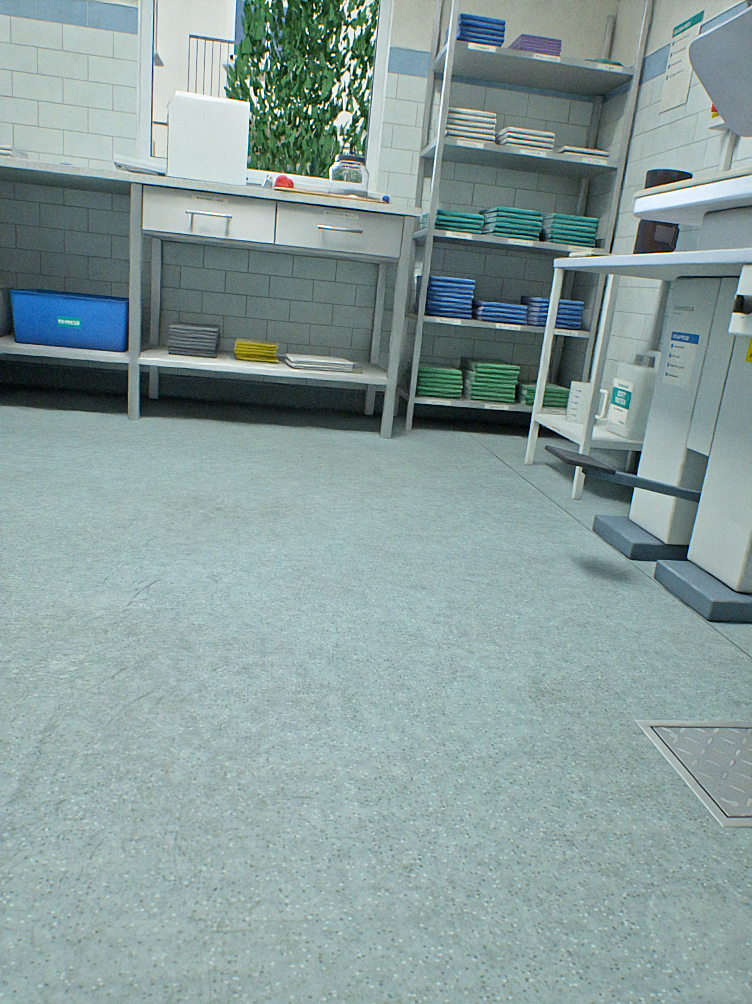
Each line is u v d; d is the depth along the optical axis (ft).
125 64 10.522
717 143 8.454
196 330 10.319
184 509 6.471
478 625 4.790
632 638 4.836
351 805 3.015
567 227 10.824
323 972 2.274
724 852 2.969
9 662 3.796
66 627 4.212
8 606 4.388
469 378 11.511
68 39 10.351
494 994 2.261
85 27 10.343
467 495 7.885
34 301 9.706
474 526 6.846
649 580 5.925
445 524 6.815
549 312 9.179
